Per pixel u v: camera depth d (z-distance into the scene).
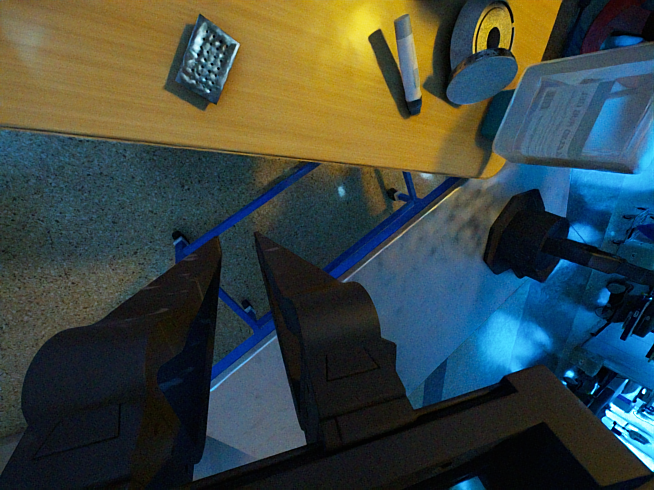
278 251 0.102
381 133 0.311
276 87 0.241
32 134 0.745
